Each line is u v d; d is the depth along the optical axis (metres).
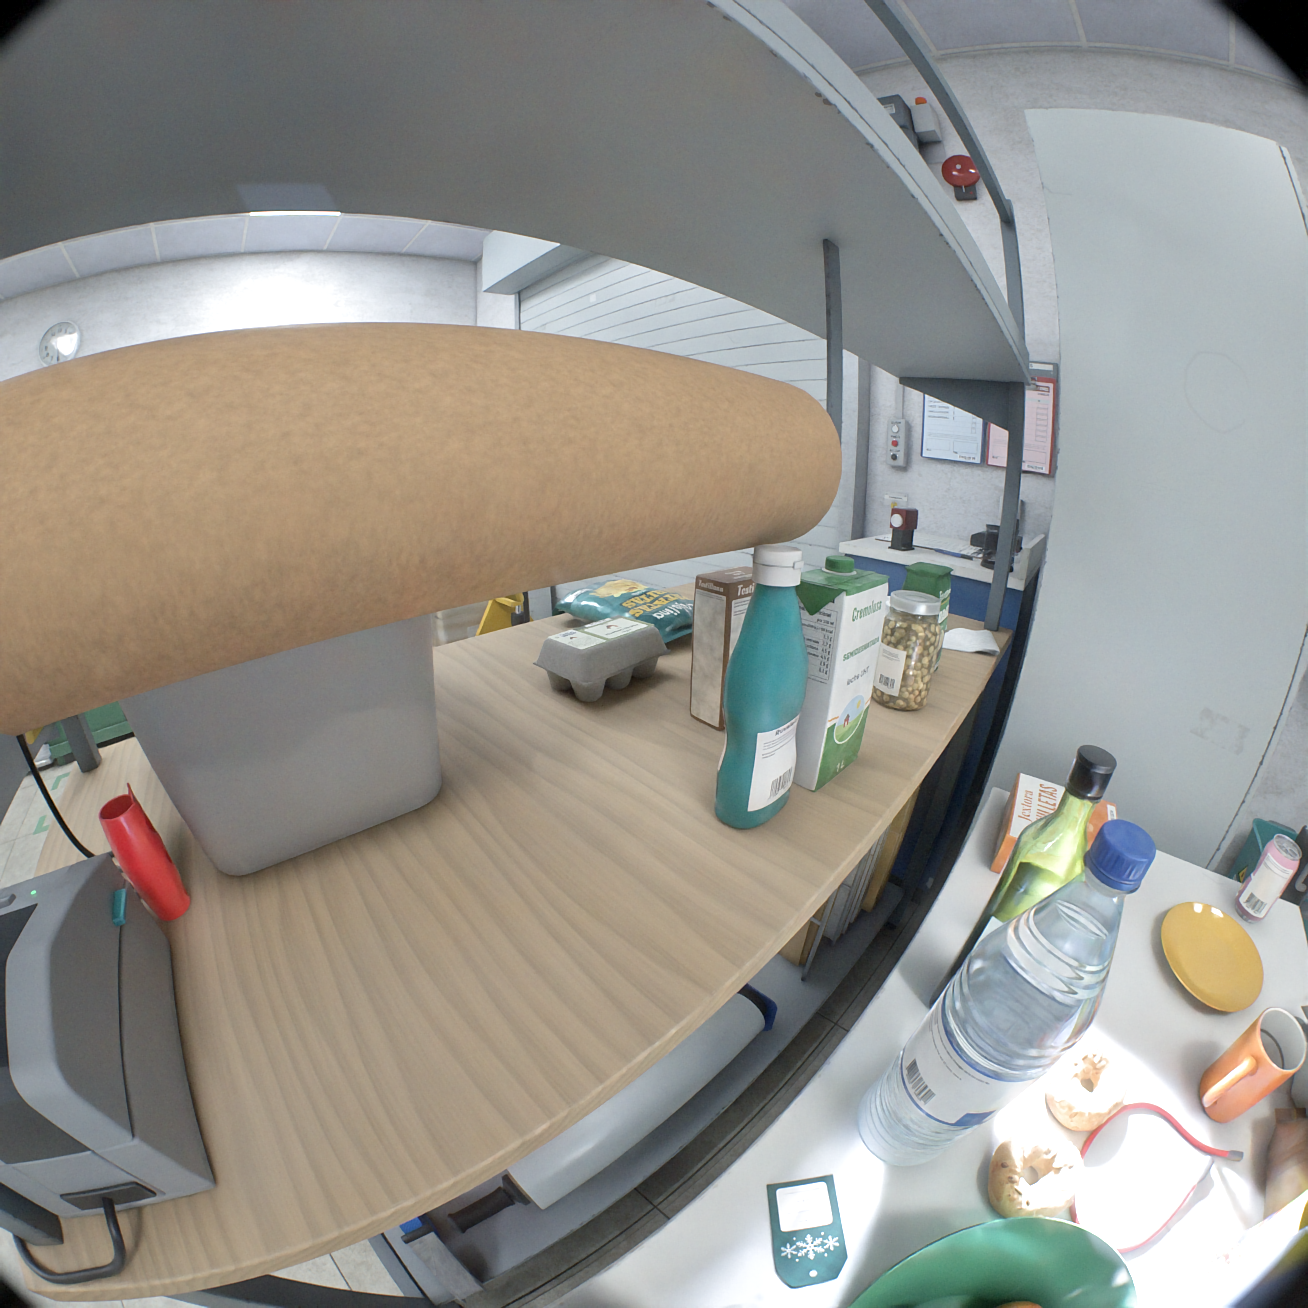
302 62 0.087
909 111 0.939
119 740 2.050
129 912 0.197
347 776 0.364
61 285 1.250
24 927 0.104
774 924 0.308
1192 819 0.453
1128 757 0.539
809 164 0.219
